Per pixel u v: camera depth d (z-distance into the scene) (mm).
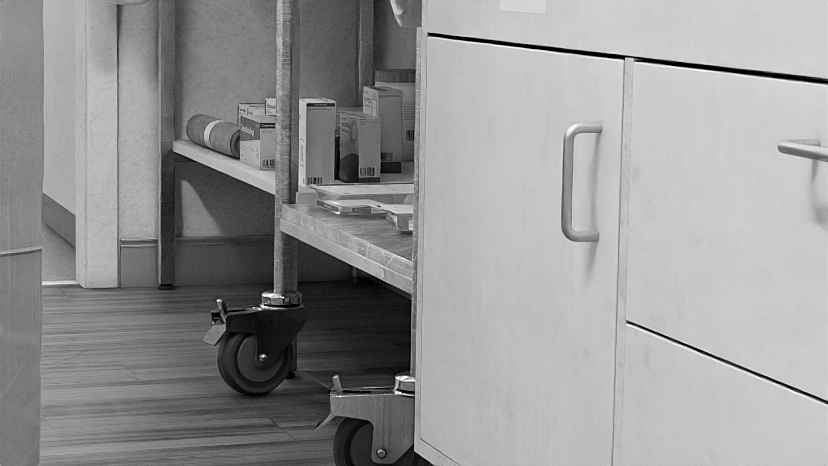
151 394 3273
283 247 3267
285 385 3359
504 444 2088
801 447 1518
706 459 1663
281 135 3245
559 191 1937
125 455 2872
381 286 4394
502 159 2074
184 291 4284
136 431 3018
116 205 4294
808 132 1497
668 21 1709
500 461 2100
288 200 3262
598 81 1846
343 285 4398
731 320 1617
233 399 3247
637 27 1766
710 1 1637
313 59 4399
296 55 3348
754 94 1572
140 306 4092
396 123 3687
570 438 1927
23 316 1807
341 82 4425
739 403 1607
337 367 3515
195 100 4330
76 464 2817
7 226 1784
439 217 2258
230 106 4355
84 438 2969
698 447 1676
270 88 4378
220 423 3078
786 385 1550
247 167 3757
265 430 3038
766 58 1553
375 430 2639
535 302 2000
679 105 1694
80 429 3025
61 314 3986
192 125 4168
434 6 2256
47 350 3622
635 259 1781
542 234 1979
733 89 1604
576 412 1912
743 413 1602
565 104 1918
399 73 3898
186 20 4303
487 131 2112
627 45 1786
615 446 1833
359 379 3418
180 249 4349
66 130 4589
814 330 1495
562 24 1921
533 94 1992
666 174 1720
